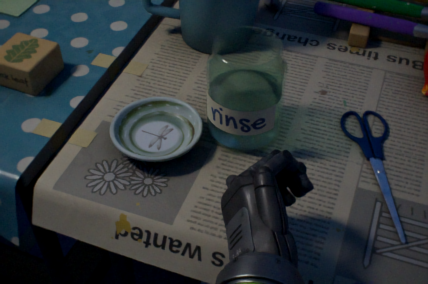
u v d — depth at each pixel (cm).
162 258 53.4
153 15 78.5
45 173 57.1
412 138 60.8
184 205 54.2
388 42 73.3
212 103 56.1
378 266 49.5
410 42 72.4
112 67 70.3
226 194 45.9
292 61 70.4
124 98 65.3
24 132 61.3
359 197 55.0
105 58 70.7
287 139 60.6
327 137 60.8
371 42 73.3
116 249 54.8
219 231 52.1
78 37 74.0
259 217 41.7
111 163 58.1
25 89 65.3
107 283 128.5
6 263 115.1
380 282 48.4
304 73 68.7
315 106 64.4
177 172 57.2
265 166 43.5
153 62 70.2
